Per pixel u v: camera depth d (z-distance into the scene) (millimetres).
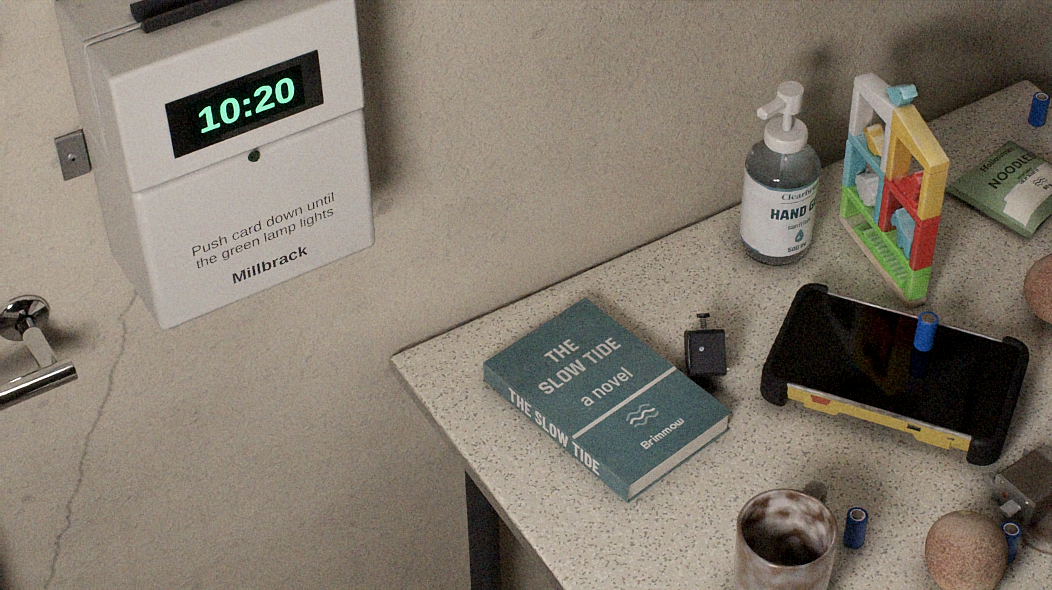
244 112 1356
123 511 1710
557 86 1689
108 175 1400
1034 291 1762
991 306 1810
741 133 1875
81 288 1524
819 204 1918
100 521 1702
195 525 1777
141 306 1572
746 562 1489
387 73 1567
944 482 1651
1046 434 1691
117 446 1656
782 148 1763
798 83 1745
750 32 1790
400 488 1916
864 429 1696
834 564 1586
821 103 1917
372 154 1613
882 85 1758
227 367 1672
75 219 1479
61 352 1554
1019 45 2049
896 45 1928
